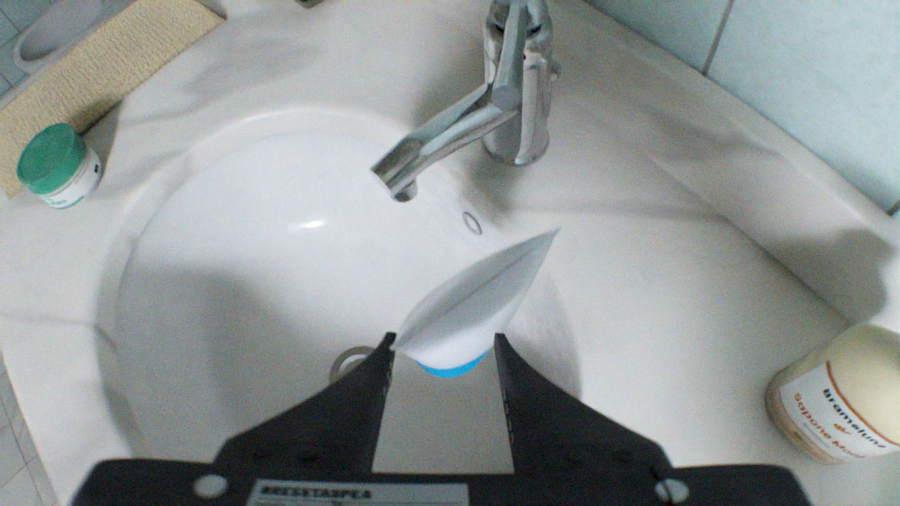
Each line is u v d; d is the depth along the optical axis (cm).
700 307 36.1
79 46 55.3
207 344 55.7
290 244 60.9
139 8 56.8
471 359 21.9
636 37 35.8
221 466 9.5
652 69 34.9
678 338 35.4
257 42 52.5
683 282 37.1
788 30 26.6
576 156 42.6
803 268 35.1
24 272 42.9
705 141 35.4
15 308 41.3
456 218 50.8
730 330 35.2
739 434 32.1
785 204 32.9
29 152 42.8
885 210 28.4
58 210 45.6
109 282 43.3
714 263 37.5
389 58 49.4
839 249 31.2
